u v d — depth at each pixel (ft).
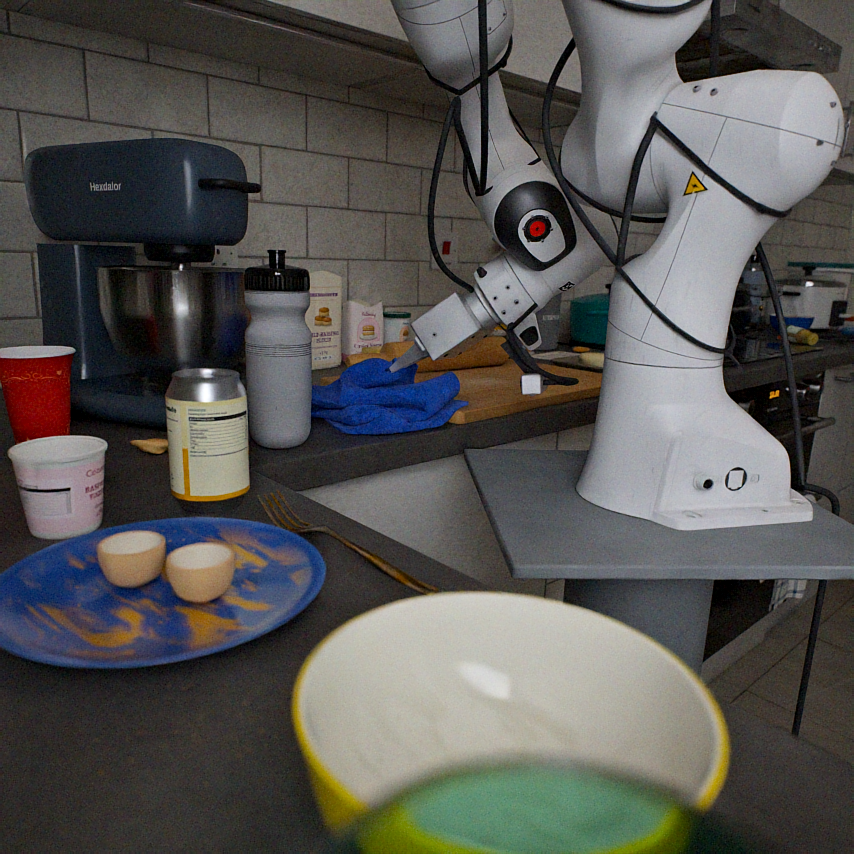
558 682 1.030
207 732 1.071
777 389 5.678
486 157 2.313
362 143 4.775
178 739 1.054
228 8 3.158
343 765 0.878
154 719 1.097
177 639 1.270
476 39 2.133
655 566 1.817
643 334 2.092
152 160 2.698
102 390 2.966
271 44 3.715
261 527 1.707
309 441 2.738
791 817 0.943
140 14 3.301
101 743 1.040
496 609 1.059
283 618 1.285
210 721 1.096
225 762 1.010
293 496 2.111
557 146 6.125
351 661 0.954
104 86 3.651
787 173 1.788
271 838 0.882
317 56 3.915
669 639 2.228
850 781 1.013
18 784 0.956
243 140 4.213
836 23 6.953
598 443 2.275
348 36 3.534
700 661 2.347
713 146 1.850
